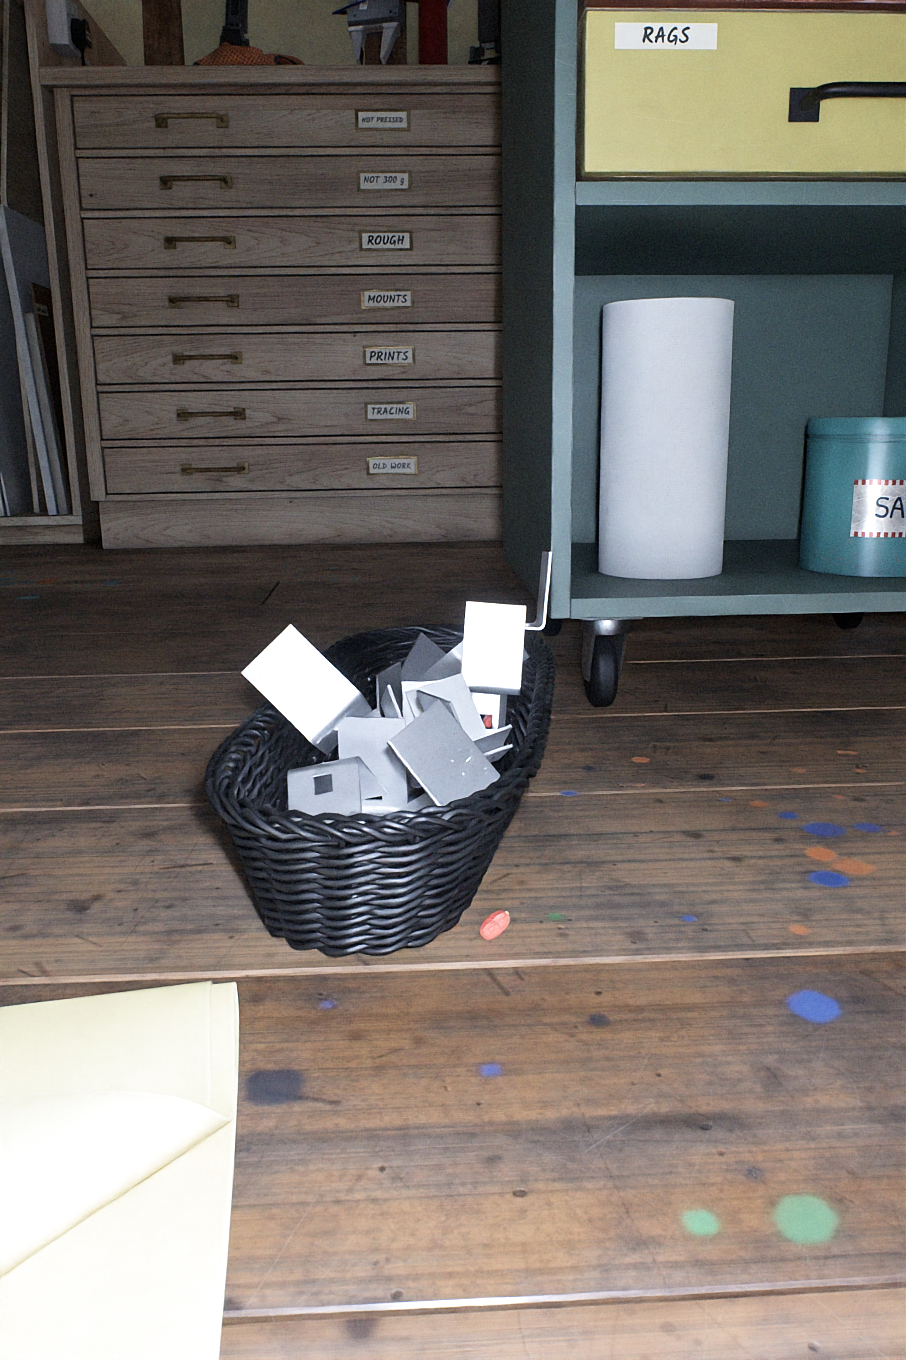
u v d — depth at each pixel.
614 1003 0.434
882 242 0.910
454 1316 0.282
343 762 0.561
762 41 0.705
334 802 0.552
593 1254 0.303
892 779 0.695
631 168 0.721
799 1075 0.384
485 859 0.480
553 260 0.748
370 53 2.588
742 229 0.841
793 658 1.050
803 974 0.454
